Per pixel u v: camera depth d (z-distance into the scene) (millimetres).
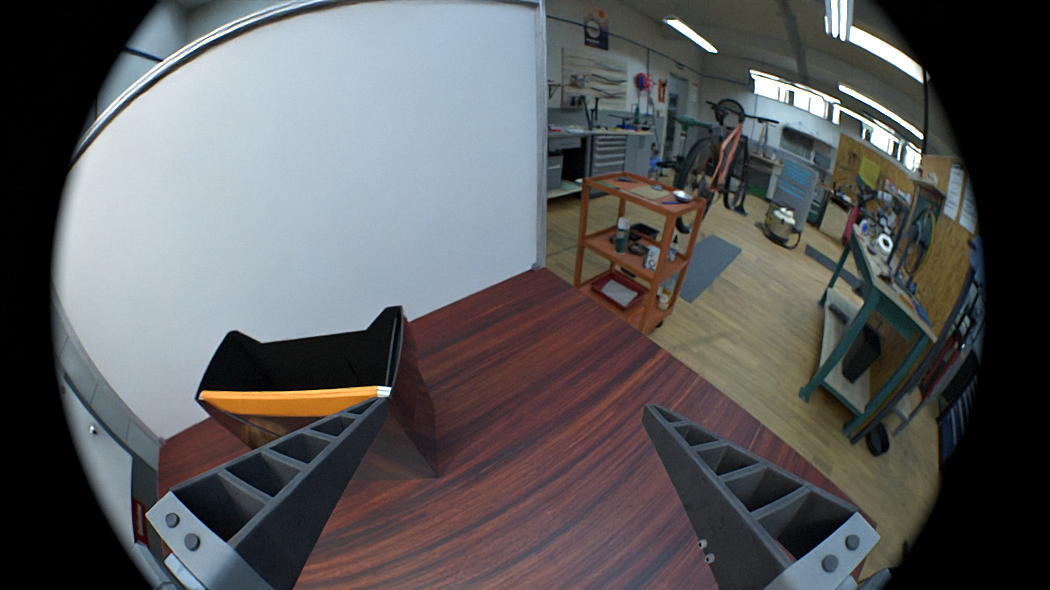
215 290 378
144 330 252
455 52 452
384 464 371
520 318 745
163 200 223
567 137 2747
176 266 292
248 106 276
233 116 265
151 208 205
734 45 2407
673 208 1159
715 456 64
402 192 565
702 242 2691
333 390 273
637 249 1504
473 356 650
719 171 1799
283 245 452
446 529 356
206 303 370
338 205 492
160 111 135
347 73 362
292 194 420
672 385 560
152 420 281
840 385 941
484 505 393
